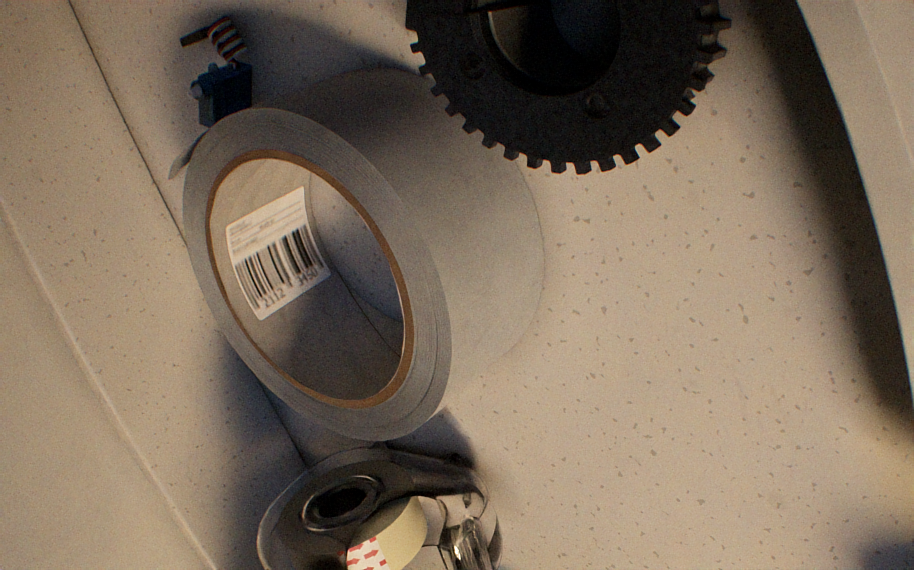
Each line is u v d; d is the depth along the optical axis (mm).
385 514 277
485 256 186
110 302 286
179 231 306
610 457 246
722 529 235
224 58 210
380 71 189
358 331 258
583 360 226
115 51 249
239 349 250
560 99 138
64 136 256
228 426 335
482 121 153
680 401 214
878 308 157
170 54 234
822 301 166
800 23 123
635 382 220
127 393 297
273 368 245
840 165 140
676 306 194
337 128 164
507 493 290
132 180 284
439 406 209
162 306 304
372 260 251
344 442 336
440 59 146
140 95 260
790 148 145
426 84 185
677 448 226
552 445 259
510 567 321
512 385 251
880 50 94
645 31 117
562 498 273
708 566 250
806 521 212
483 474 292
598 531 273
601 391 230
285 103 170
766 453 206
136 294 294
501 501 296
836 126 135
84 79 256
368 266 254
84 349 280
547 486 274
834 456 192
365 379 239
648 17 115
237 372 336
